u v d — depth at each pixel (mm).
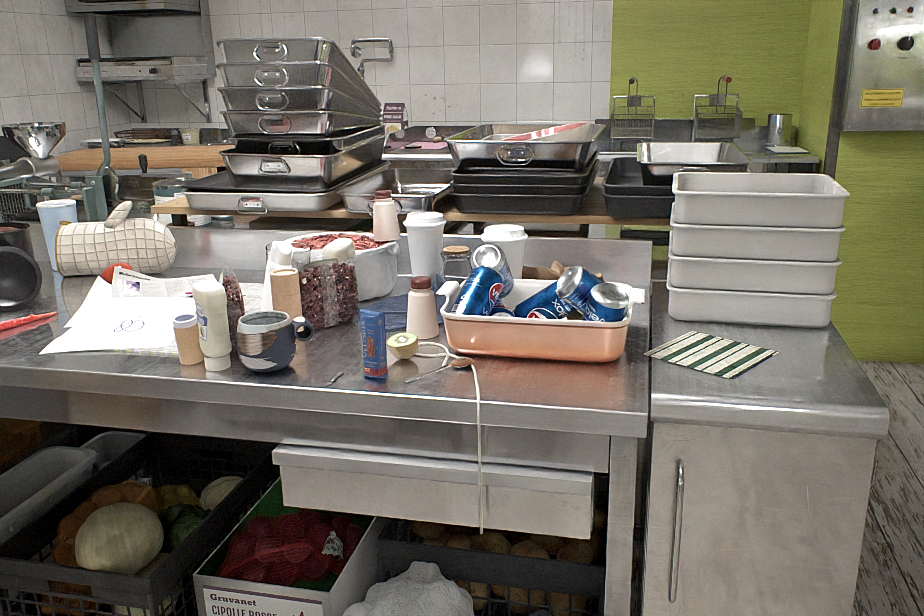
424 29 4314
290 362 1335
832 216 1385
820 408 1147
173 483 2325
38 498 1804
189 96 4744
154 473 2342
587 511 1218
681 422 1205
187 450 2148
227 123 2032
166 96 4778
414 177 2259
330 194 1983
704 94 4093
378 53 4410
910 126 3122
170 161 3126
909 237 3375
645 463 1604
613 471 1189
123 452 2049
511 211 1872
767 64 3984
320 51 1940
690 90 4102
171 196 2346
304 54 1946
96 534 1578
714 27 3988
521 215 1880
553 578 1596
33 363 1387
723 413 1176
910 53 3047
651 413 1202
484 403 1191
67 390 1365
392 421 1254
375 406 1235
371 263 1671
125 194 4265
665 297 1664
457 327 1343
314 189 1997
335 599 1579
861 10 3041
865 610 1989
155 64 4263
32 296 1700
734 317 1482
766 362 1306
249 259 1976
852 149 3322
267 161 1978
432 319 1459
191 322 1341
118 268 1834
